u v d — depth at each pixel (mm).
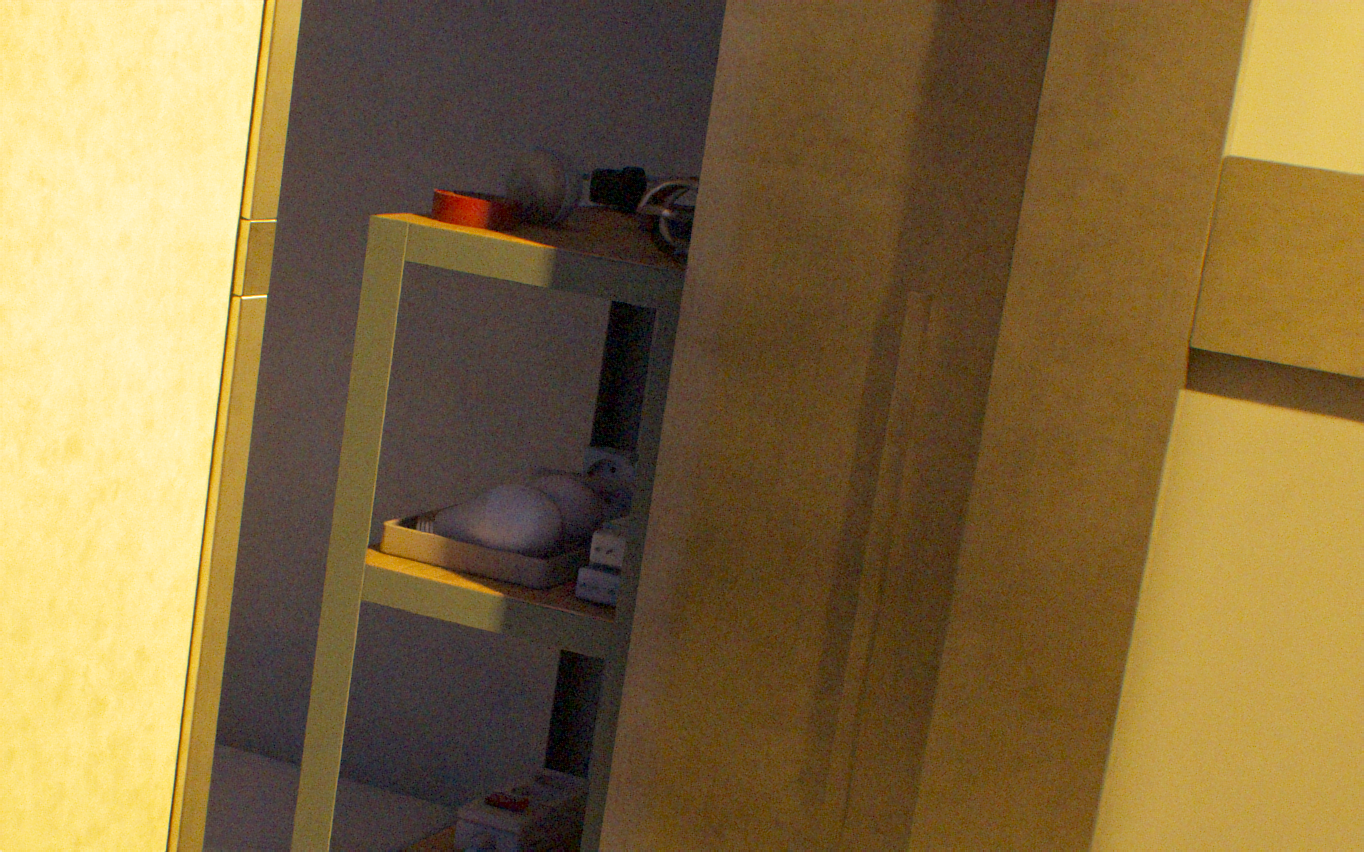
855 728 1745
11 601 805
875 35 1687
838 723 1746
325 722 1985
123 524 850
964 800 1682
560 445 2496
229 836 2337
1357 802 1600
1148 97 1577
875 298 1710
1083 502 1625
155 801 904
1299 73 1557
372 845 2365
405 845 2385
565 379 2485
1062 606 1639
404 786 2614
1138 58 1576
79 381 812
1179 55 1567
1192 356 1604
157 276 837
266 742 2671
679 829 1816
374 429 1935
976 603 1661
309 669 2640
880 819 1756
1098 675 1636
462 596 1926
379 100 2525
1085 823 1652
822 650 1757
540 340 2490
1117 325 1603
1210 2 1555
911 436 1713
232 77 851
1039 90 1650
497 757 2567
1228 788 1630
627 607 1872
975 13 1659
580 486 2015
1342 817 1604
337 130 2547
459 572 1962
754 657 1777
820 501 1744
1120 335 1603
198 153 843
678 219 1852
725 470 1768
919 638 1729
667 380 1837
